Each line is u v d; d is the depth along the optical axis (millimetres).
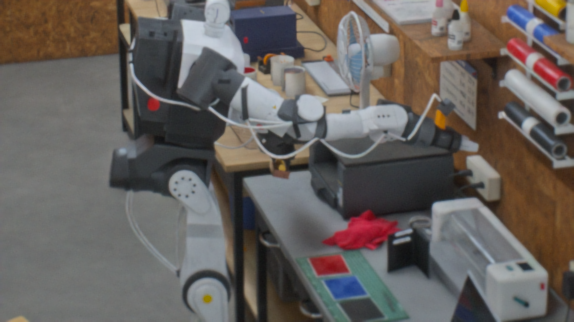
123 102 7437
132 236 6346
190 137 4358
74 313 5732
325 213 4735
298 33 6276
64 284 5952
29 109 7739
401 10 4705
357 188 4661
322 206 4784
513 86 4189
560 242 4185
